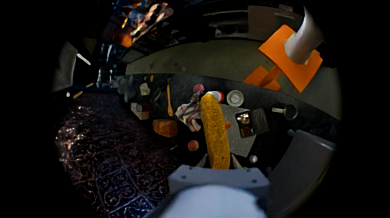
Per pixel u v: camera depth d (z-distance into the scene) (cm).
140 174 31.4
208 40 138.6
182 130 64.4
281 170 18.0
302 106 22.4
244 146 40.9
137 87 112.6
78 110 43.0
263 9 32.1
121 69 446.3
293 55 18.7
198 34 119.6
